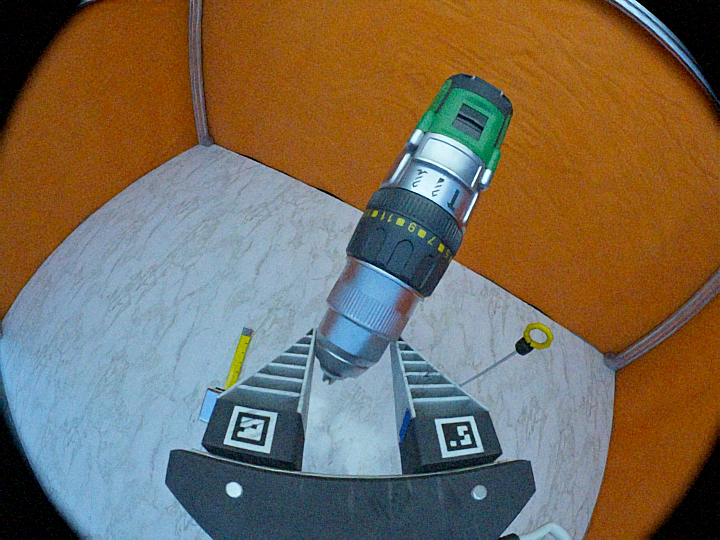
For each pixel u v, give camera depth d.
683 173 0.234
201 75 0.724
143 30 0.393
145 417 0.355
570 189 0.455
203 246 0.638
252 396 0.104
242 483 0.059
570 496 0.351
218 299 0.557
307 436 0.422
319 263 0.670
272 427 0.086
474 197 0.136
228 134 0.896
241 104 0.765
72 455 0.211
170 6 0.400
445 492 0.064
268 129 0.784
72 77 0.266
